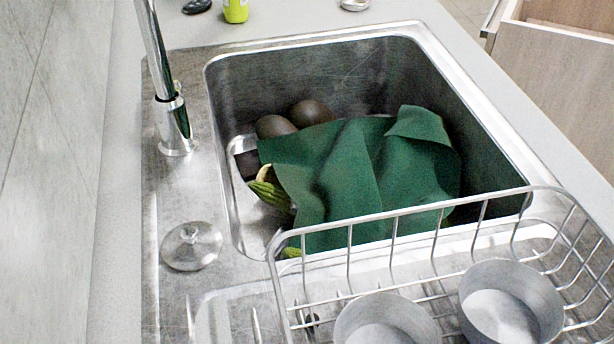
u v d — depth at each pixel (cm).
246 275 54.2
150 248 56.8
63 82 56.4
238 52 87.5
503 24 110.7
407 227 68.1
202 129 72.3
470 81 79.8
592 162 121.3
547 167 65.6
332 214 76.1
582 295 52.7
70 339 45.0
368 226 74.3
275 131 89.3
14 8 44.7
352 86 96.7
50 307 41.6
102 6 88.0
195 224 58.5
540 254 54.8
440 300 52.5
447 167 80.2
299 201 76.9
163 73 60.8
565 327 48.7
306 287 52.1
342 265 55.0
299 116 90.6
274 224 81.6
